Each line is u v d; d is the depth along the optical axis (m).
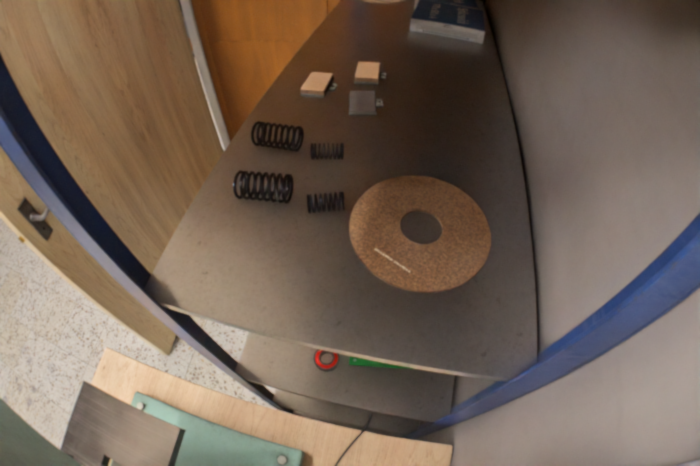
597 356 0.215
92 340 1.542
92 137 0.914
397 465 0.532
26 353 1.454
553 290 0.330
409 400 0.636
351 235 0.400
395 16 0.816
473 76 0.625
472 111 0.551
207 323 1.626
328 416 0.949
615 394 0.185
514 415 0.348
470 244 0.392
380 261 0.380
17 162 0.174
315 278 0.374
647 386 0.154
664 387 0.138
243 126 0.530
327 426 0.575
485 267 0.379
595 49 0.266
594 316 0.230
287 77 0.618
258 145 0.497
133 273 0.345
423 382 0.656
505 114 0.550
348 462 0.537
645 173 0.193
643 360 0.166
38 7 0.538
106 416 0.365
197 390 0.606
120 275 0.301
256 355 0.690
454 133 0.514
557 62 0.370
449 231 0.402
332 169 0.468
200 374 1.478
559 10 0.352
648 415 0.144
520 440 0.311
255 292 0.364
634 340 0.181
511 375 0.308
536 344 0.325
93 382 0.597
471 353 0.323
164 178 1.377
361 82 0.594
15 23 0.484
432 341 0.332
